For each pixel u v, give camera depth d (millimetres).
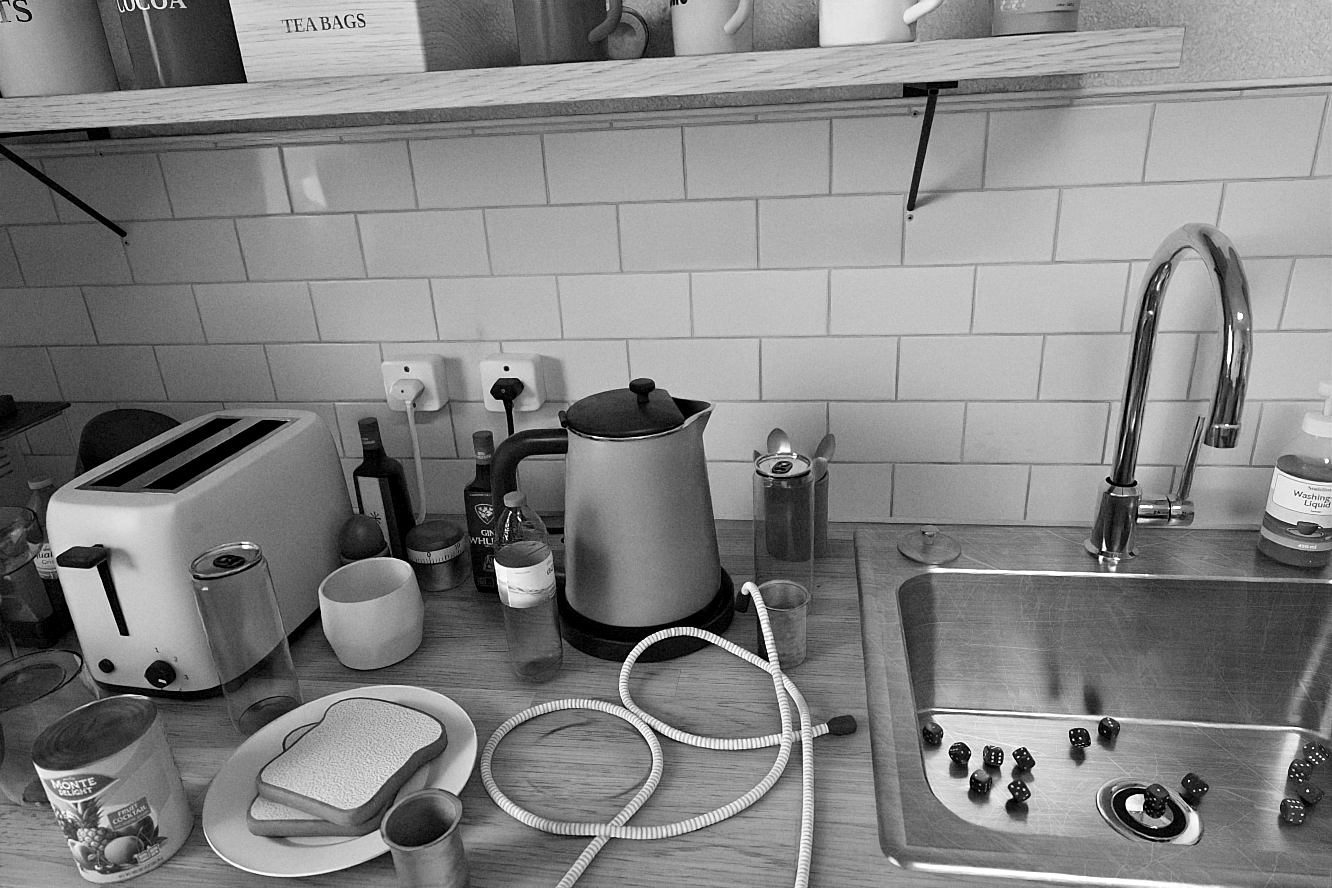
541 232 971
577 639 832
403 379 1028
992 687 969
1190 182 859
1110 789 866
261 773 653
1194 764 892
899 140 883
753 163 911
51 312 1100
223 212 1016
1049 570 921
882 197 906
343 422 1100
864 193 907
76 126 768
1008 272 916
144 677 788
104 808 593
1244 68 824
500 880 600
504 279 998
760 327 977
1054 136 861
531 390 1010
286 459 855
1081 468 986
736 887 585
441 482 1113
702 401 839
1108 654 936
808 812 630
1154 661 931
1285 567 903
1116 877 572
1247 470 959
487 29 907
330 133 960
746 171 915
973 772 877
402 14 726
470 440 1084
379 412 1087
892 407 990
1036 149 868
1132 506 908
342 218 998
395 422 1090
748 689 772
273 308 1054
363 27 736
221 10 821
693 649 824
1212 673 926
